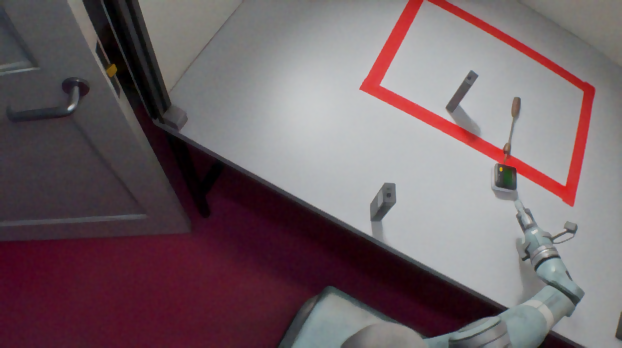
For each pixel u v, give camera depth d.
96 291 1.557
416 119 1.039
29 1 0.522
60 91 0.732
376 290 1.651
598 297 0.910
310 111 1.023
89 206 1.331
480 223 0.956
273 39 1.091
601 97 1.132
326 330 1.018
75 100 0.705
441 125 1.039
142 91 0.875
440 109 1.056
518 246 0.851
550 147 1.048
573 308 0.701
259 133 0.992
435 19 1.165
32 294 1.522
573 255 0.945
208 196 1.733
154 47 0.853
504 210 0.973
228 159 0.964
